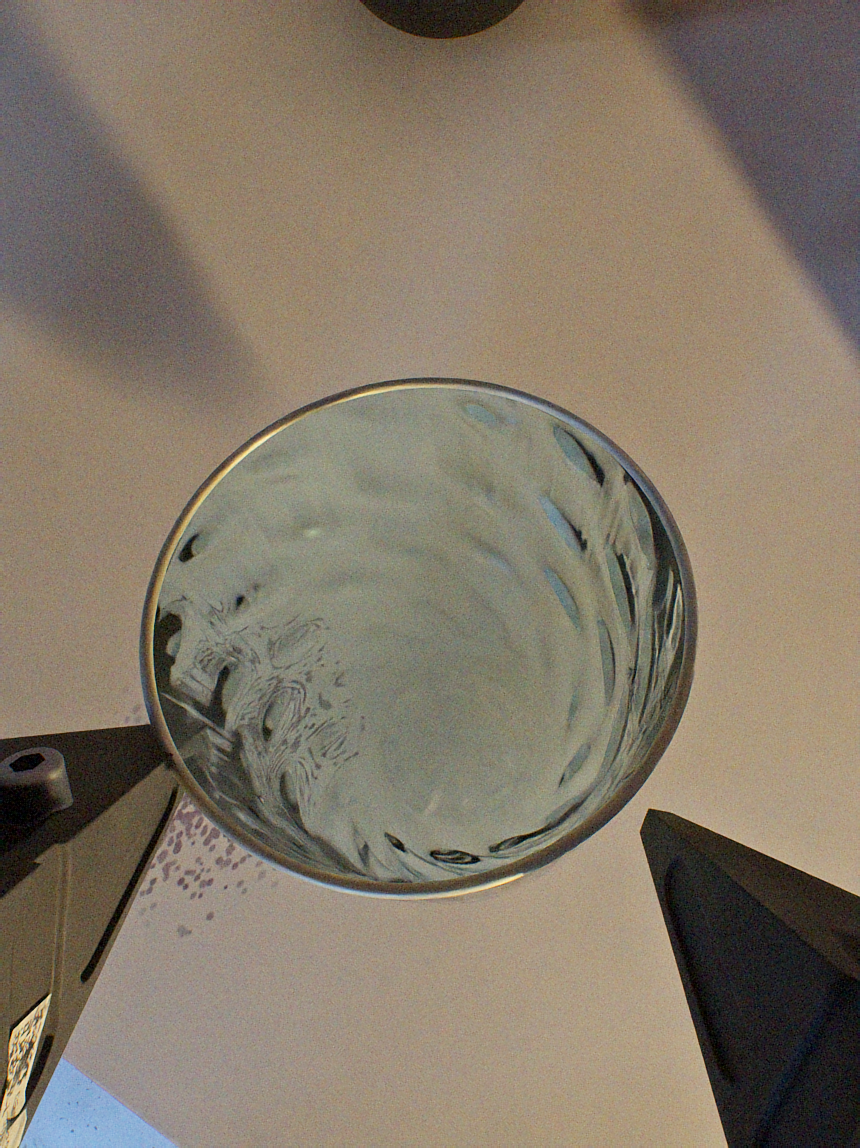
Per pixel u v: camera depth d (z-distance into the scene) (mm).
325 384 216
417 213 216
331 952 215
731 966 87
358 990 215
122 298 216
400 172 216
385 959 215
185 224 216
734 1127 80
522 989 215
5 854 58
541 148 216
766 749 215
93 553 215
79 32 216
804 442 216
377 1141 214
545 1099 215
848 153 216
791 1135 72
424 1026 215
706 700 215
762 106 216
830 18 217
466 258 216
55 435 215
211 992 214
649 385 216
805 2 217
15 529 215
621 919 215
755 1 217
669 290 216
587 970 215
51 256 216
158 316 216
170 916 215
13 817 67
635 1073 215
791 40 217
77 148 216
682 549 102
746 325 216
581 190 216
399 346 216
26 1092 67
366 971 215
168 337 215
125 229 216
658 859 111
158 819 97
